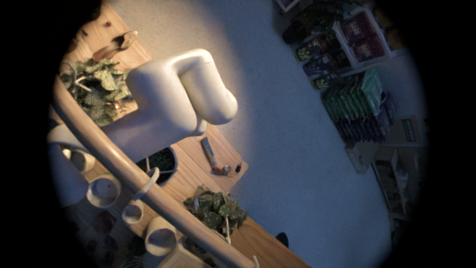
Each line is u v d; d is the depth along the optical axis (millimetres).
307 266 502
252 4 1971
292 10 2261
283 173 2140
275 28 2116
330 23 1658
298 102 2262
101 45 734
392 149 2749
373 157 2870
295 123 2234
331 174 2556
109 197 699
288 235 2178
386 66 2034
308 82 2352
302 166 2283
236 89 1866
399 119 2373
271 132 2065
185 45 1628
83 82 485
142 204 745
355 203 2882
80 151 587
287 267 542
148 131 259
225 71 1812
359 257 3063
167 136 273
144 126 257
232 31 1851
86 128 195
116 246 943
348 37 1790
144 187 221
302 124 2289
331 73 2077
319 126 2438
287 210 2167
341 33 1811
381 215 3428
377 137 2140
